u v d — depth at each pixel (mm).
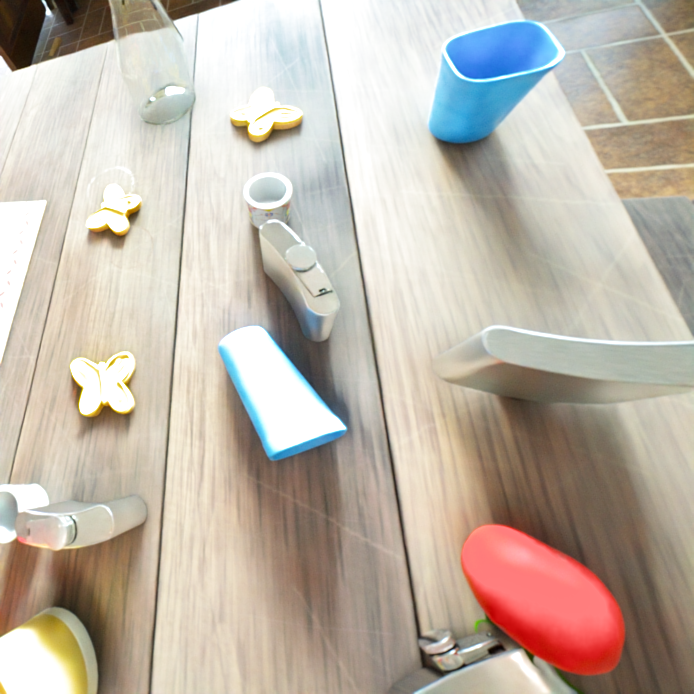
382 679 252
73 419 434
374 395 322
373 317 349
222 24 637
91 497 387
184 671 297
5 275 587
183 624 310
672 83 889
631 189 836
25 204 645
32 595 370
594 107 936
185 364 405
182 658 301
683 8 948
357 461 308
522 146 358
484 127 357
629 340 272
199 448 363
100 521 295
